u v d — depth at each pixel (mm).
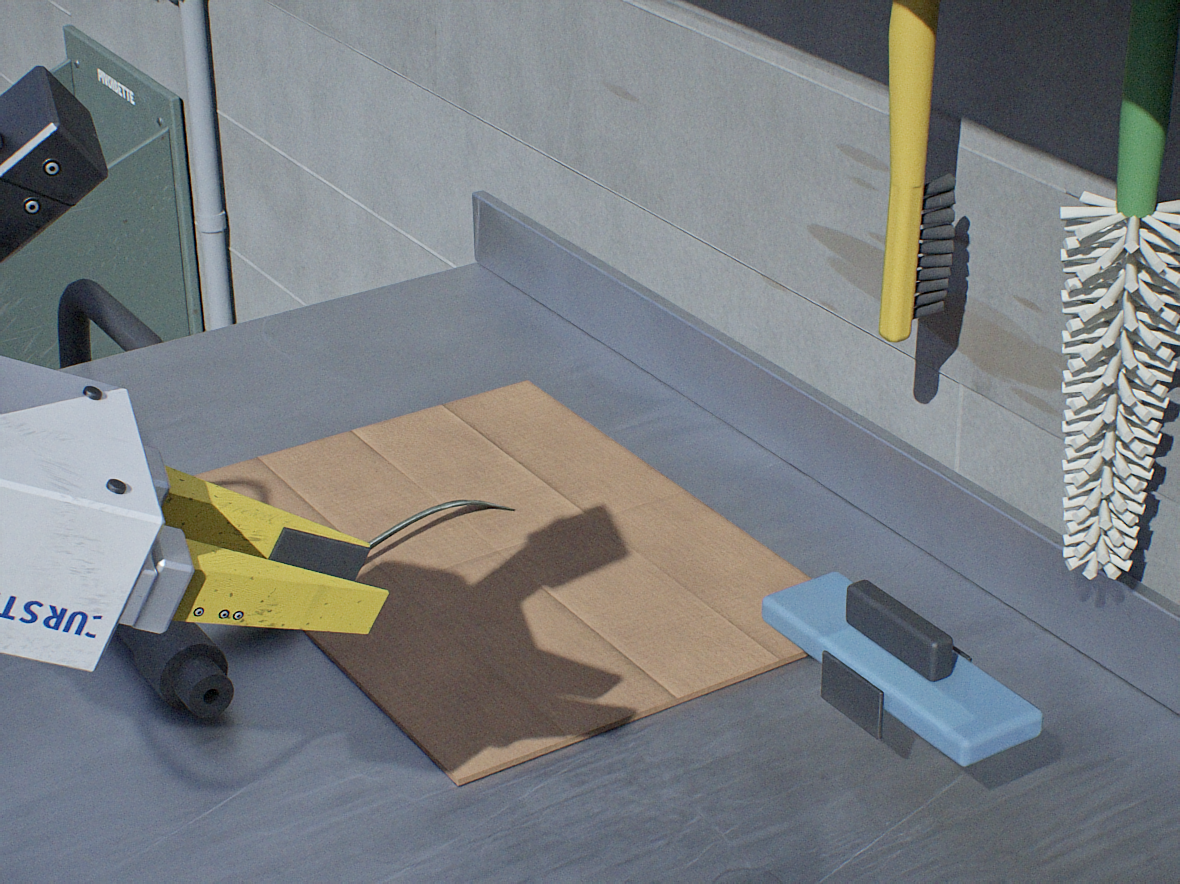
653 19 1365
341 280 1851
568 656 1141
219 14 1925
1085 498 1035
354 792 1051
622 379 1424
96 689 1129
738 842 1013
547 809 1037
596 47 1428
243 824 1031
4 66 2464
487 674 1128
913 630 976
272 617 753
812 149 1264
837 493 1289
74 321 1830
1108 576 1036
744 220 1339
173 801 1047
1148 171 957
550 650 1146
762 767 1063
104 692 1127
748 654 1140
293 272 1931
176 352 1470
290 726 1098
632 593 1193
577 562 1221
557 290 1502
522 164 1548
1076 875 988
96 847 1018
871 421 1259
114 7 2133
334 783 1057
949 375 1212
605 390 1411
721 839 1016
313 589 754
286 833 1025
